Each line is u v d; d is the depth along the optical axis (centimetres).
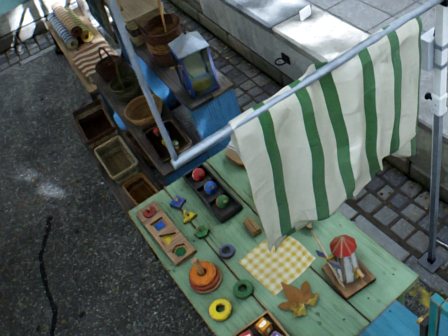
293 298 151.9
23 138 303.3
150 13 249.1
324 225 176.2
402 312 129.6
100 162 253.4
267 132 105.8
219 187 190.5
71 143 300.3
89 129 274.0
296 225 137.4
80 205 258.9
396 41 128.5
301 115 112.2
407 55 135.1
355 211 257.8
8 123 315.6
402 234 245.1
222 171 198.2
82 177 276.5
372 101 130.8
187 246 166.6
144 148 227.7
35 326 195.4
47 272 221.1
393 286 155.3
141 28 225.0
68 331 195.6
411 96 144.4
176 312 208.8
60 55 384.5
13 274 217.8
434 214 205.6
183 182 193.3
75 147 297.3
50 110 327.4
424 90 260.5
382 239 242.9
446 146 237.7
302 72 312.5
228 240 170.9
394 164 280.7
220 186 190.1
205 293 152.3
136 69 79.2
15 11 390.5
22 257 227.1
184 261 163.2
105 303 209.9
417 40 135.9
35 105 332.0
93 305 208.4
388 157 282.0
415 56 137.7
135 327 201.0
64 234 241.7
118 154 257.7
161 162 220.3
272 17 324.2
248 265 162.4
